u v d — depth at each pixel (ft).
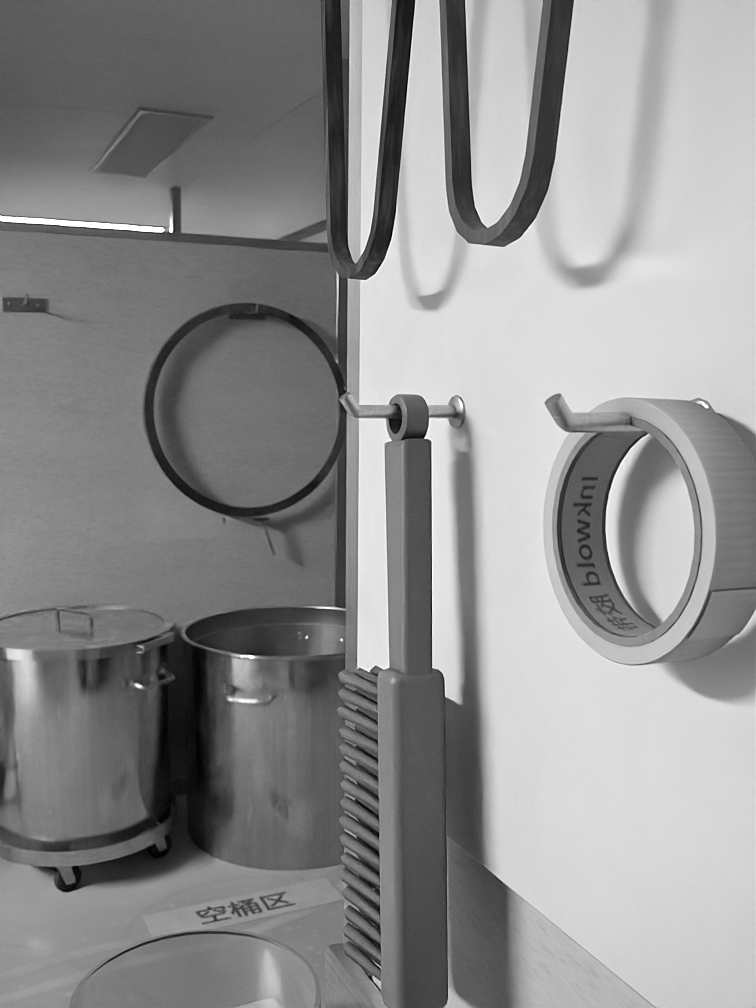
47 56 10.428
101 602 9.970
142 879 8.676
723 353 1.153
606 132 1.329
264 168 15.700
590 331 1.379
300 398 10.651
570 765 1.460
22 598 9.639
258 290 10.331
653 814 1.294
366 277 1.753
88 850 8.182
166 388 10.029
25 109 12.414
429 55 1.767
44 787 8.125
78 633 8.460
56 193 17.743
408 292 1.878
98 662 8.114
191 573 10.337
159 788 8.741
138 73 11.000
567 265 1.421
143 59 10.530
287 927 7.919
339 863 8.999
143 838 8.482
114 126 13.226
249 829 8.870
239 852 8.931
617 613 1.238
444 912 1.670
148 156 14.803
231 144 14.181
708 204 1.164
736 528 1.030
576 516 1.284
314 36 9.824
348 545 2.289
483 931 1.796
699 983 1.224
